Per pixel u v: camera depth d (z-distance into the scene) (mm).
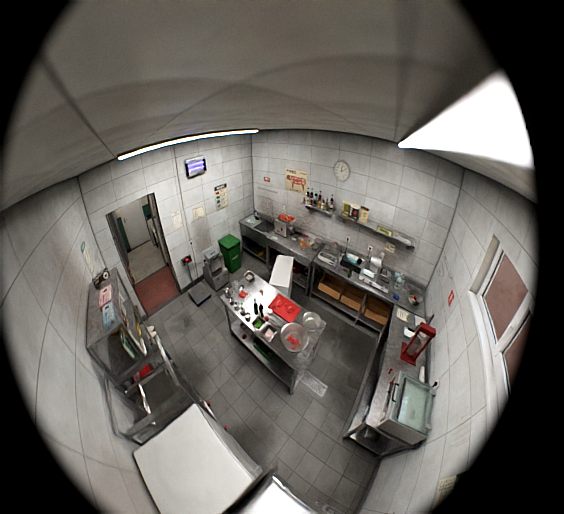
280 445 1501
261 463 1322
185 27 84
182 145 2808
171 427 718
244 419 1787
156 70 140
